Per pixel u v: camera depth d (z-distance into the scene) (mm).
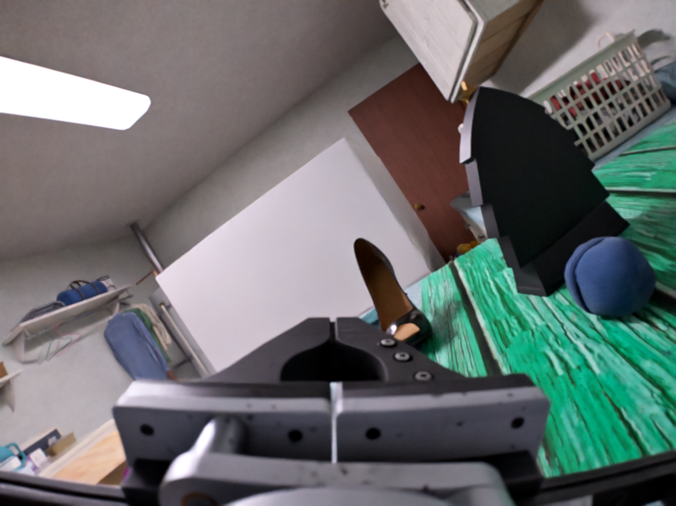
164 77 2153
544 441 227
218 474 52
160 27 1750
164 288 1740
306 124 3907
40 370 2599
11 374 2171
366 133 3625
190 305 1725
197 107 2726
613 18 901
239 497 52
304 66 3158
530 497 67
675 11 680
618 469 70
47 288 3038
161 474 67
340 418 69
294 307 1624
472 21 1078
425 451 72
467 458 72
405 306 591
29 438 2239
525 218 428
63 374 2757
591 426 211
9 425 2167
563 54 1290
